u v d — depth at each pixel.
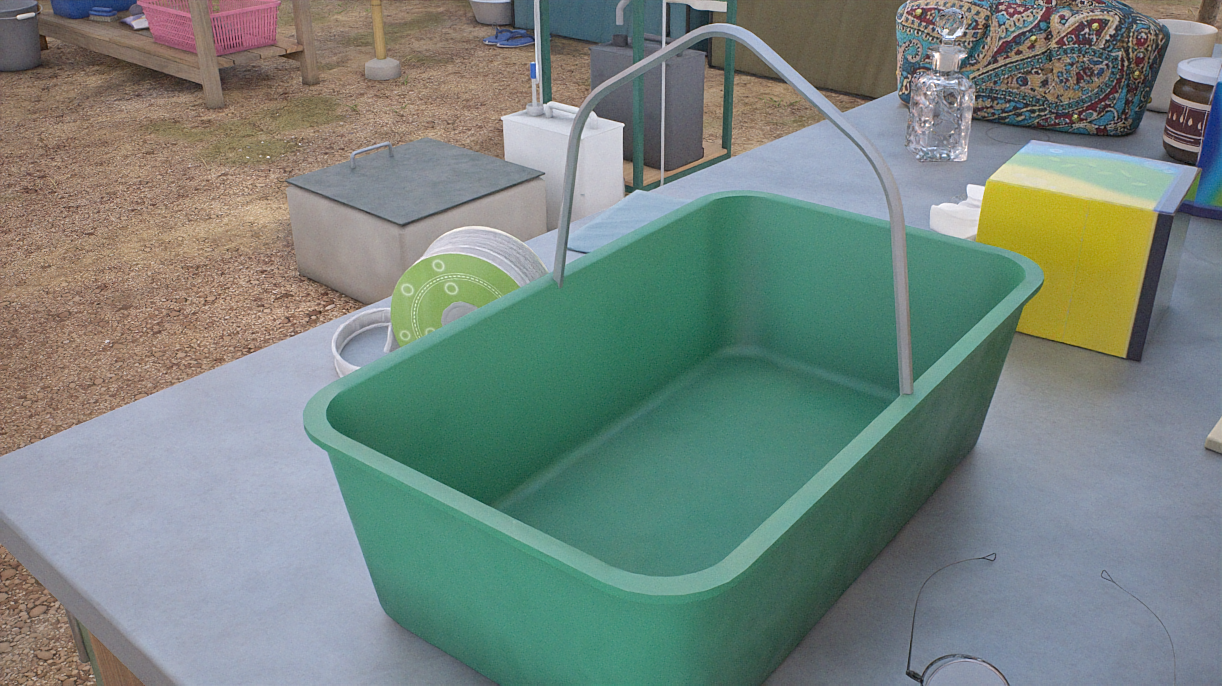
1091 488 0.659
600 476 0.668
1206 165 1.019
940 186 1.117
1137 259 0.766
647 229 0.714
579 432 0.689
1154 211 0.748
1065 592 0.578
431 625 0.531
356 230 2.735
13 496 0.660
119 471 0.683
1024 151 0.858
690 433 0.709
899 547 0.612
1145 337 0.784
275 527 0.633
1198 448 0.696
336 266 2.855
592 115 3.033
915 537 0.620
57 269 3.043
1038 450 0.696
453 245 0.741
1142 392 0.757
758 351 0.798
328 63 5.047
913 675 0.500
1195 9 6.012
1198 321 0.850
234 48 4.533
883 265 0.724
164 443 0.711
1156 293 0.770
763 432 0.709
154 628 0.559
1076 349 0.812
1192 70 1.136
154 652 0.544
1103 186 0.788
